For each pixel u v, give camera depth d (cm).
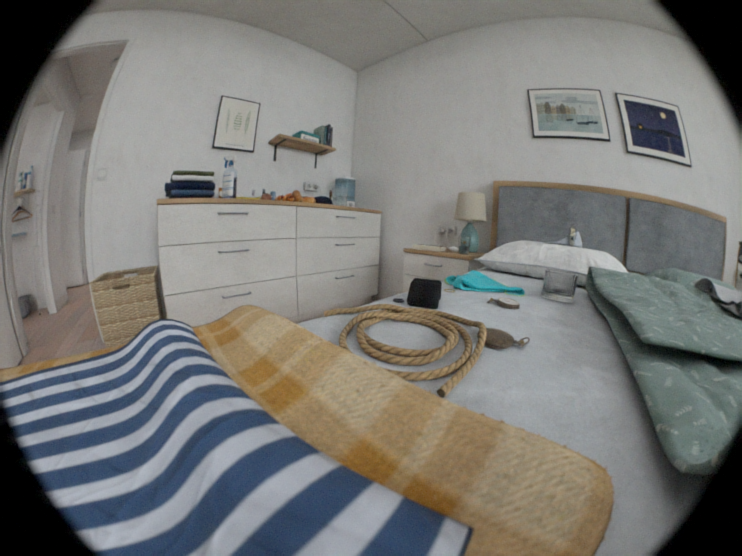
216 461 6.4
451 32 124.8
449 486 7.6
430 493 7.6
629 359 16.7
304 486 6.3
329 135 177.9
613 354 21.8
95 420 5.9
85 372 8.6
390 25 125.2
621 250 83.8
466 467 8.1
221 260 107.5
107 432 5.8
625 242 83.4
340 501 5.9
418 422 10.9
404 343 29.1
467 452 8.7
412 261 142.2
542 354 25.1
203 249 99.2
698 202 42.3
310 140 166.3
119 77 52.6
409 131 174.0
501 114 123.8
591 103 79.8
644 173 69.2
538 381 19.7
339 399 13.7
